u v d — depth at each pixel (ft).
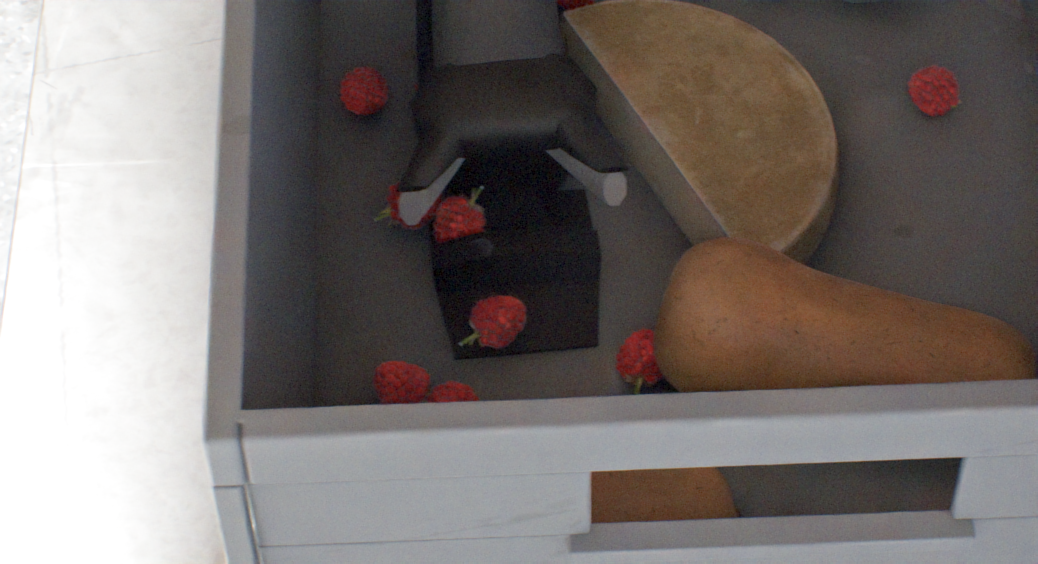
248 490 2.188
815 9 3.278
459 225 3.008
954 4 3.278
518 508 2.224
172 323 3.056
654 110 3.052
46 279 3.100
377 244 3.063
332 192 3.113
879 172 3.113
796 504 2.830
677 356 2.787
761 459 2.137
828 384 2.768
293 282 2.693
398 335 2.981
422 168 2.909
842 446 2.125
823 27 3.259
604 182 2.937
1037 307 2.985
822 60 3.225
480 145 2.926
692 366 2.781
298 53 2.884
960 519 2.265
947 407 2.094
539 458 2.124
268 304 2.394
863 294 2.799
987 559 2.321
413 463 2.124
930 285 3.008
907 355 2.759
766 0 3.290
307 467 2.124
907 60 3.222
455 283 2.999
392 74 3.227
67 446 2.953
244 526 2.196
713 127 3.037
